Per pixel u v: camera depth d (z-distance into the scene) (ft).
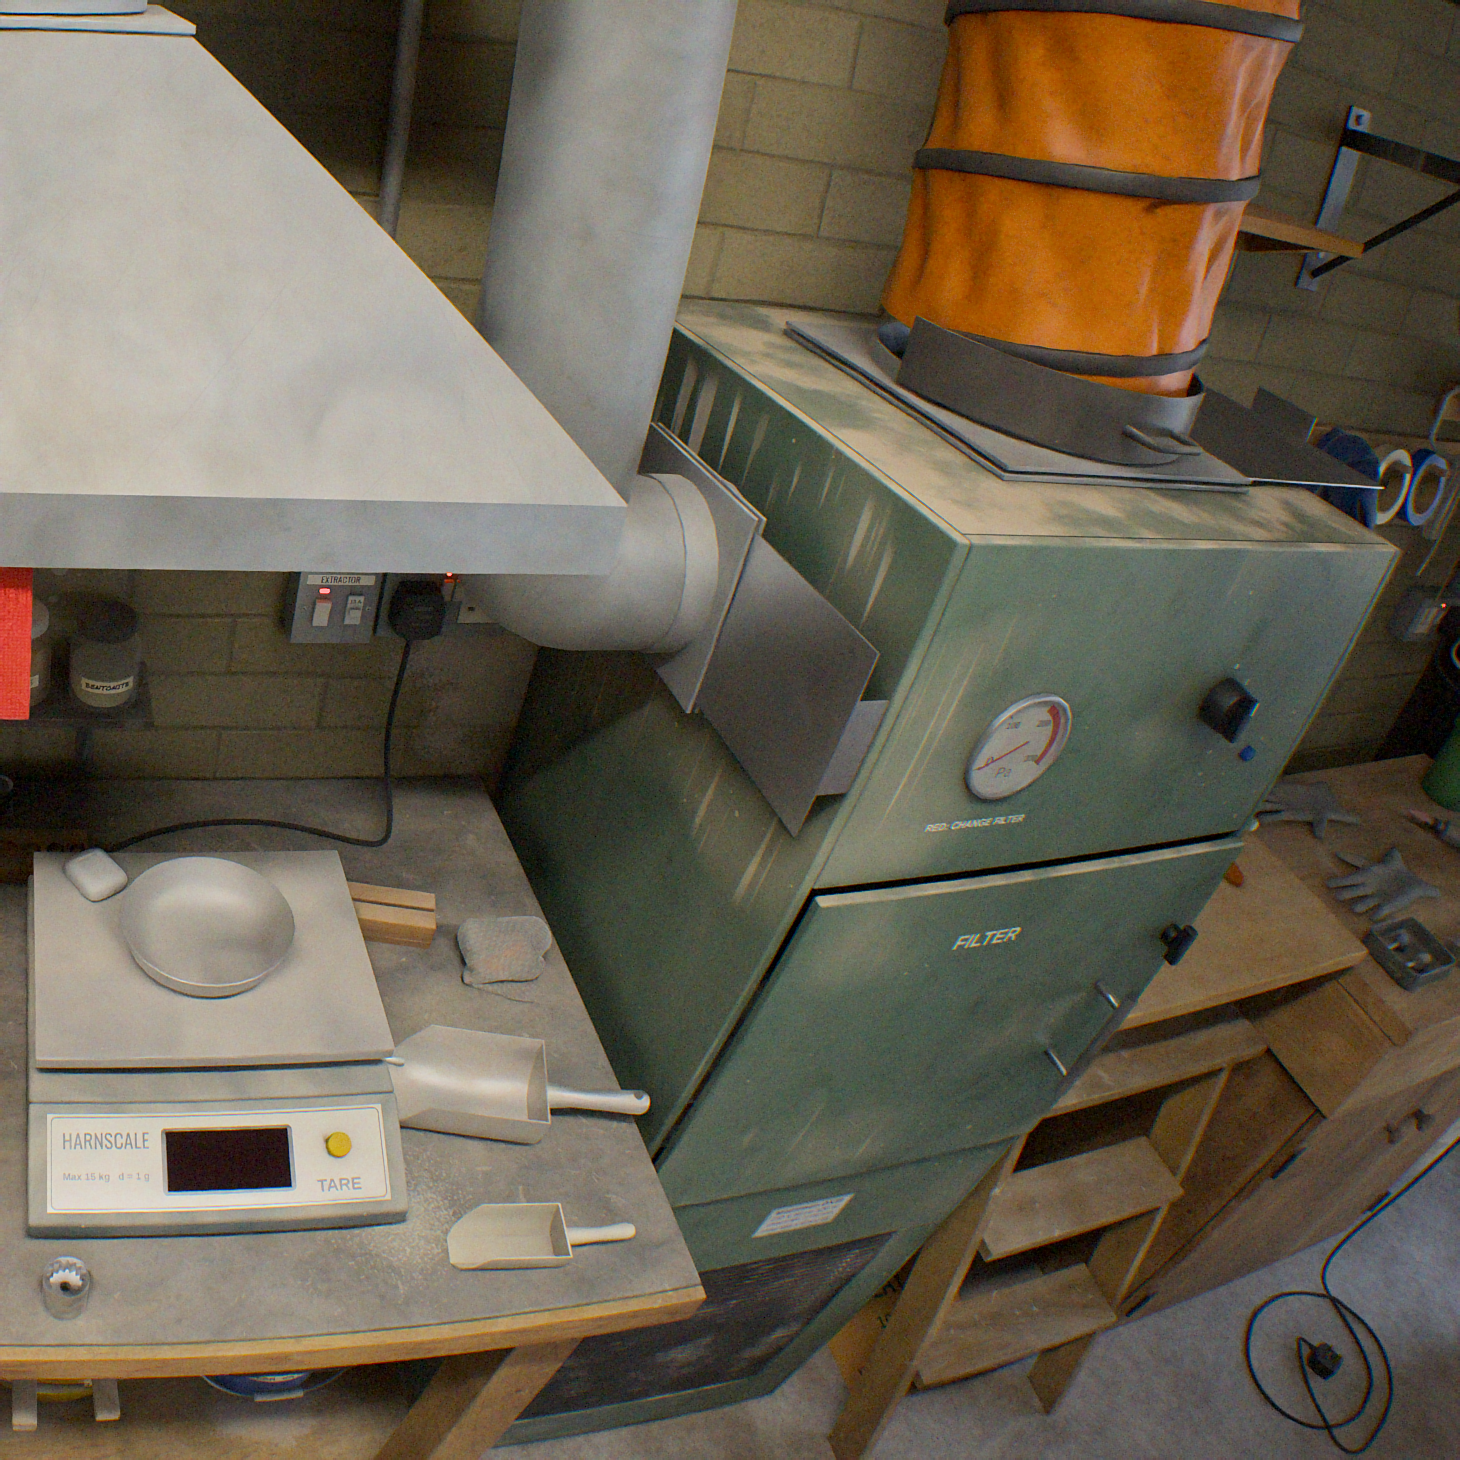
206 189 1.846
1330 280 3.339
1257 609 2.122
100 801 4.242
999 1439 3.951
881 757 2.280
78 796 4.264
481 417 1.814
